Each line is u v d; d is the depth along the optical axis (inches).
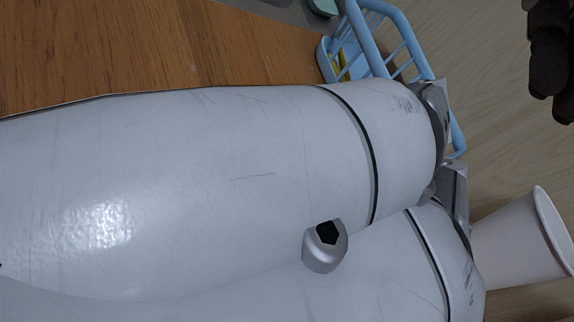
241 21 14.47
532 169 16.83
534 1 6.25
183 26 12.07
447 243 1.99
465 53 18.69
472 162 18.77
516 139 17.23
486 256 15.12
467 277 1.97
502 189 17.82
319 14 22.02
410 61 19.28
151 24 11.13
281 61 15.31
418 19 20.43
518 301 17.61
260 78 13.83
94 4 9.99
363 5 16.84
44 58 8.44
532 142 16.76
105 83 9.26
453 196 2.83
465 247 2.28
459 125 19.14
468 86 18.68
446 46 19.38
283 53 15.67
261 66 14.19
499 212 15.42
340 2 23.74
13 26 8.25
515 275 14.52
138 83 9.95
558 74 5.58
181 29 11.95
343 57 17.36
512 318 17.85
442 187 2.97
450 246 1.99
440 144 2.11
